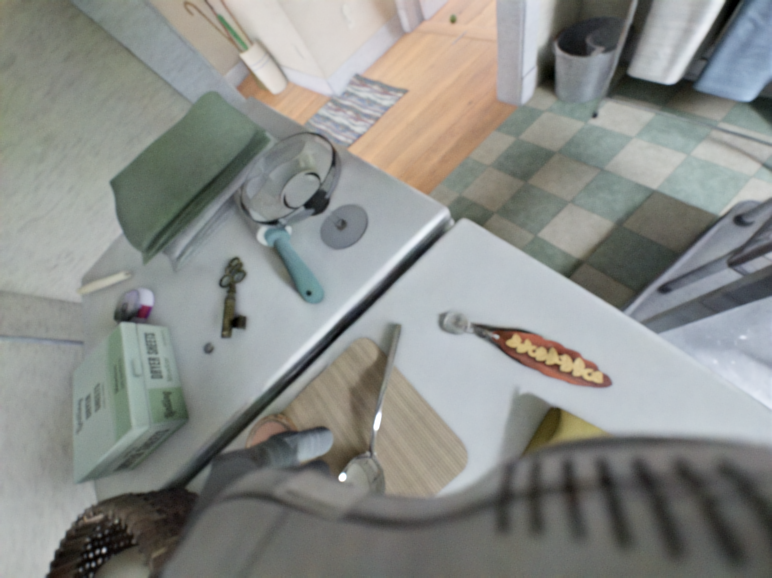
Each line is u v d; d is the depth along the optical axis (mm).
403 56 1990
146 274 519
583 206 1108
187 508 256
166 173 444
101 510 238
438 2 1989
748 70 743
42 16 396
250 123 404
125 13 443
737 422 160
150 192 439
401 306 283
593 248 1038
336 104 2085
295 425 277
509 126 1393
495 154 1365
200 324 400
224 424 319
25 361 520
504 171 1311
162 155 479
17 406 456
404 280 293
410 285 288
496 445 209
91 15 420
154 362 364
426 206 316
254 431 286
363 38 1966
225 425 319
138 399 312
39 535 356
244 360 341
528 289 241
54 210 568
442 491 212
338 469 246
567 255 1067
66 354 592
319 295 311
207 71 570
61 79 456
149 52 496
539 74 1355
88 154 547
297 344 318
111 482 359
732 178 927
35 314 608
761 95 971
